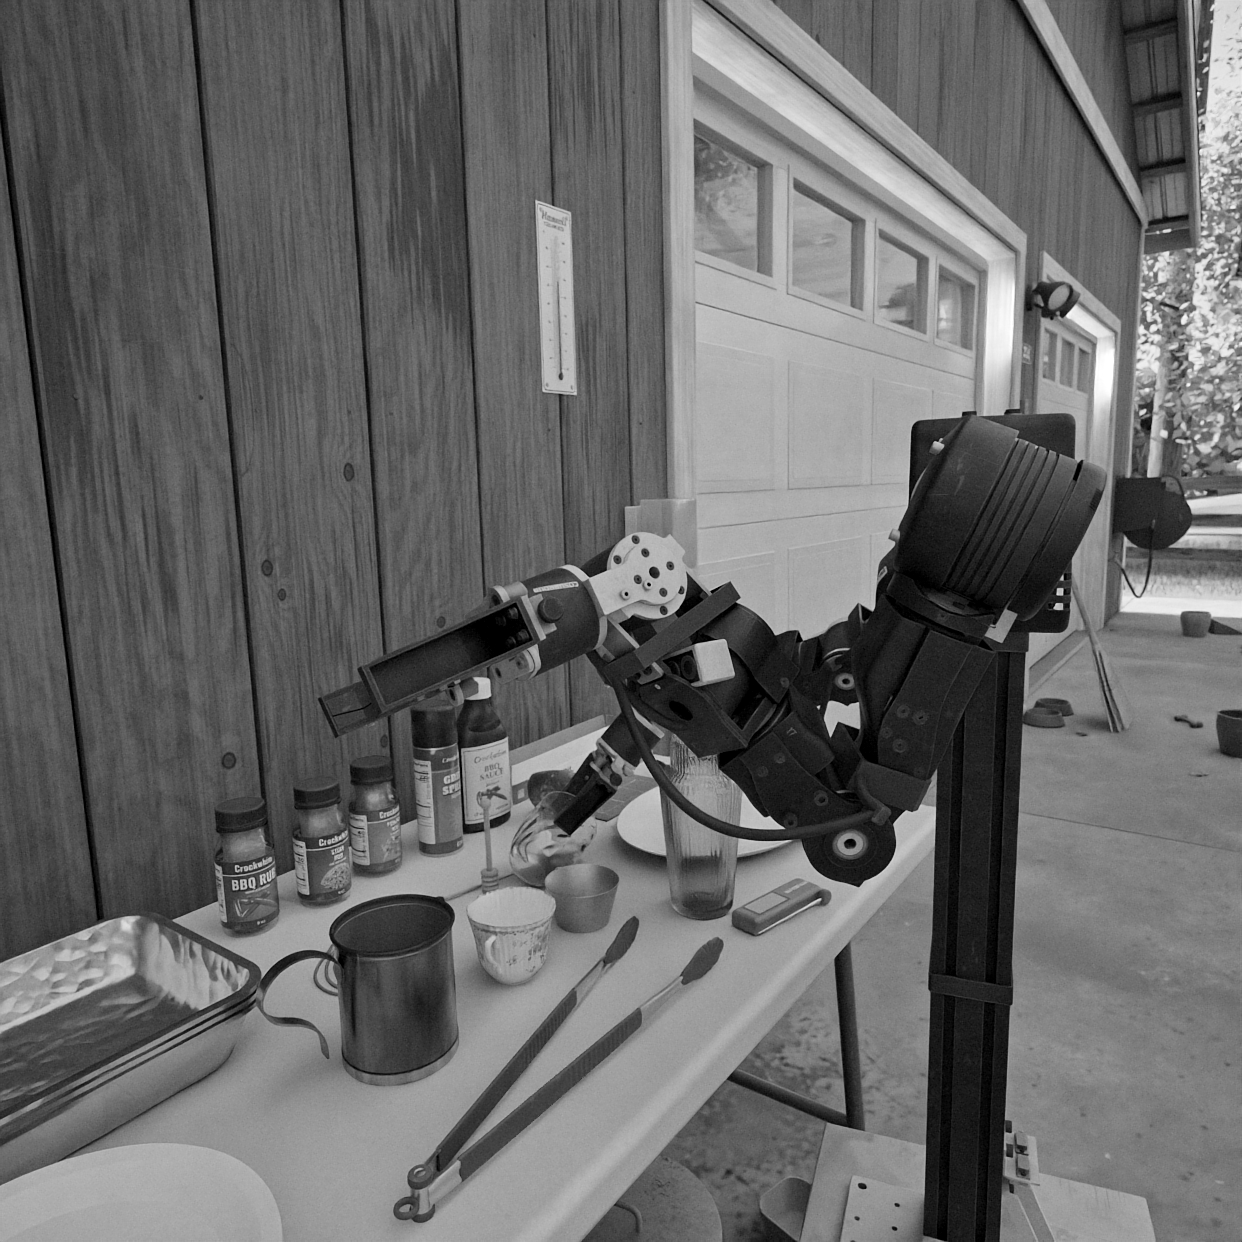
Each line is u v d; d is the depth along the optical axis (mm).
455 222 1304
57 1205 544
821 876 1037
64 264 893
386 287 1213
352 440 1185
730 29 1882
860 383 2956
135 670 977
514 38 1375
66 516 911
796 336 2553
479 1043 744
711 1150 1617
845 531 2945
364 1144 633
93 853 965
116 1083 627
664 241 1731
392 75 1197
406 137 1223
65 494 908
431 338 1283
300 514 1130
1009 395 4021
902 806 571
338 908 991
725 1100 1745
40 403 890
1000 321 3998
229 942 922
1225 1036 1900
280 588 1114
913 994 2084
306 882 984
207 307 1014
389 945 771
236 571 1065
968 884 711
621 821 1152
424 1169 569
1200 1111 1681
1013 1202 736
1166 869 2696
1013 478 505
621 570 544
